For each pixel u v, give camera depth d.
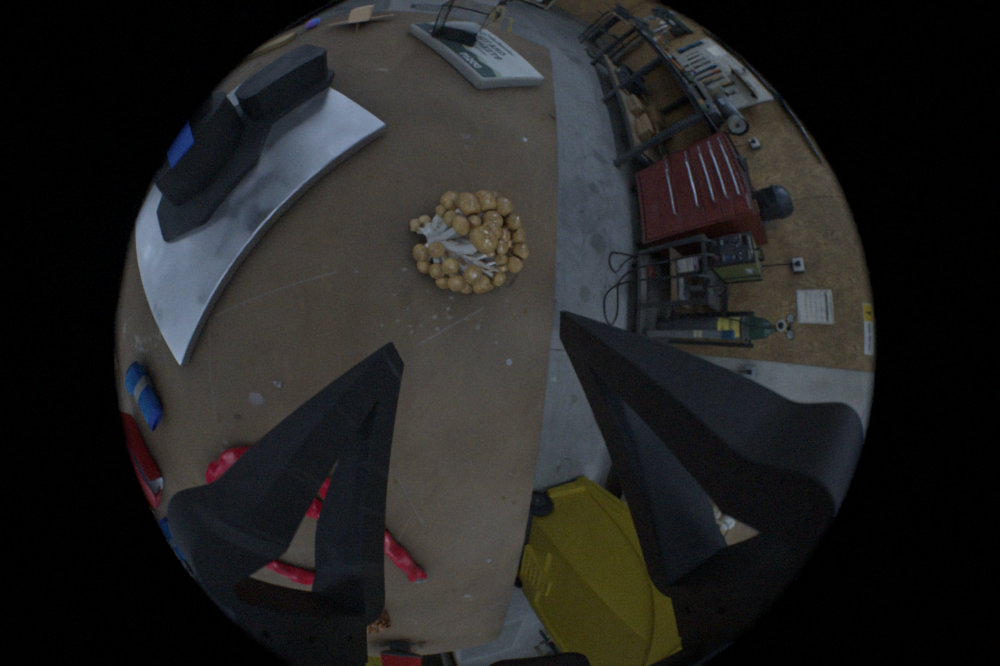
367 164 0.185
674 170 1.062
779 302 0.796
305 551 0.170
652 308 1.433
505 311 0.258
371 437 0.051
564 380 1.306
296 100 0.114
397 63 0.169
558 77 1.208
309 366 0.182
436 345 0.230
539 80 0.240
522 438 0.277
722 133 0.641
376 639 0.193
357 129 0.161
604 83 1.454
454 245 0.178
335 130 0.151
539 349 0.278
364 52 0.142
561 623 0.683
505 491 0.273
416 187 0.209
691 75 0.670
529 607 1.421
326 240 0.179
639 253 1.319
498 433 0.263
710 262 0.923
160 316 0.082
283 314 0.168
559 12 1.202
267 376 0.164
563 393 1.309
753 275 0.824
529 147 0.258
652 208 1.286
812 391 0.545
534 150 0.261
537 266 0.271
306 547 0.171
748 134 0.633
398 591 0.217
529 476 0.286
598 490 1.244
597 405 0.054
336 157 0.159
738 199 0.713
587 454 1.439
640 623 0.360
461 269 0.212
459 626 0.260
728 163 0.675
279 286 0.164
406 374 0.219
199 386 0.125
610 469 1.568
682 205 1.067
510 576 0.291
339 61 0.132
